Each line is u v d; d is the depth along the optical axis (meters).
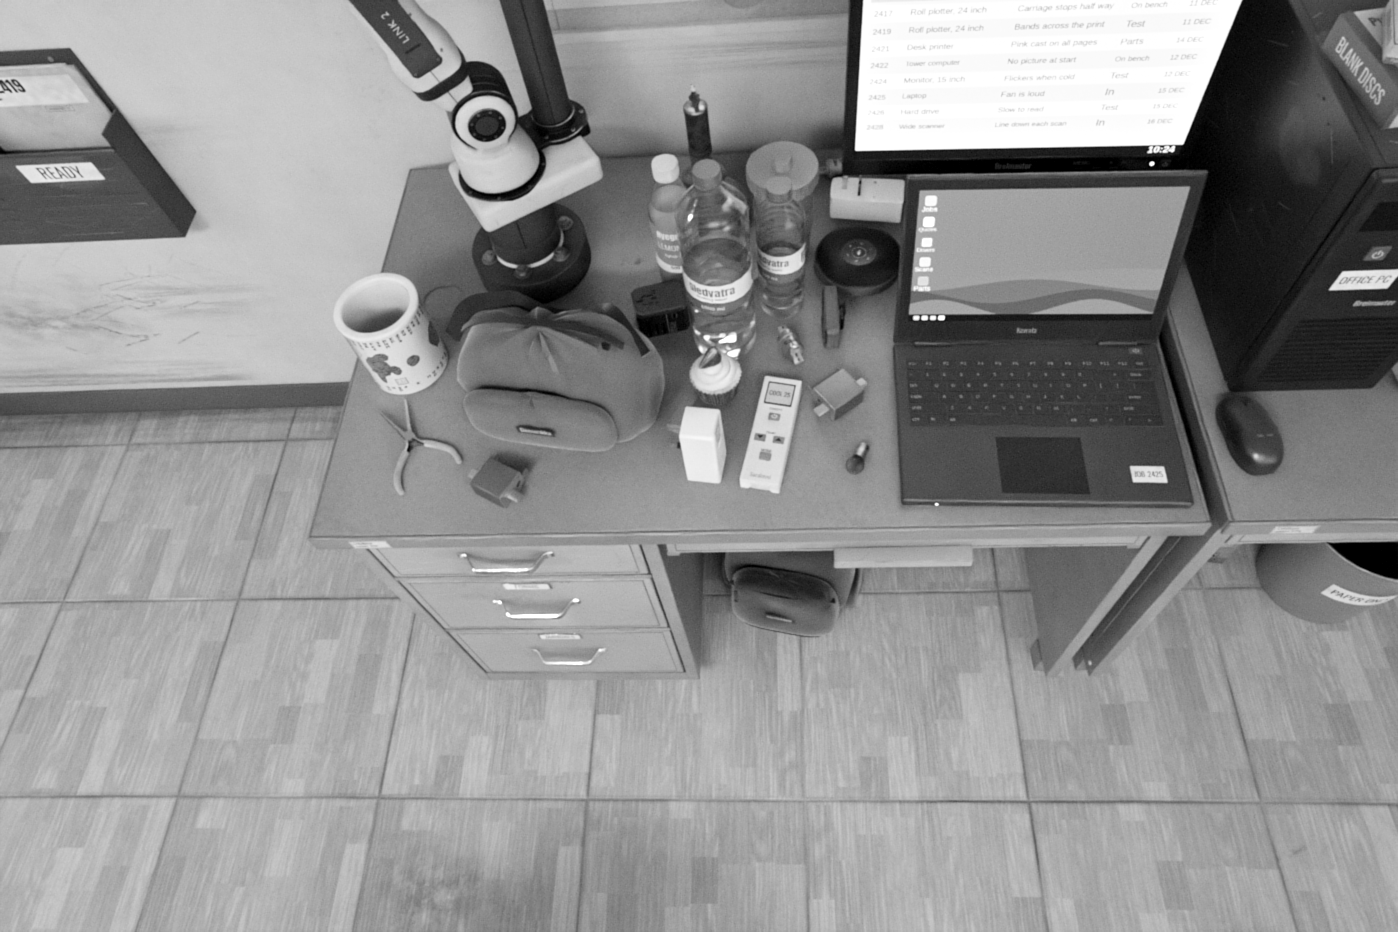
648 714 1.772
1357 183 0.896
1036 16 1.030
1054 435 1.148
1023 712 1.720
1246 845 1.576
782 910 1.579
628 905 1.601
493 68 1.136
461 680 1.835
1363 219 0.907
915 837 1.623
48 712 1.866
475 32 1.351
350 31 1.353
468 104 1.094
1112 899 1.549
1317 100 0.959
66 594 2.004
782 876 1.606
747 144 1.523
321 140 1.529
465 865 1.655
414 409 1.266
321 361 2.071
